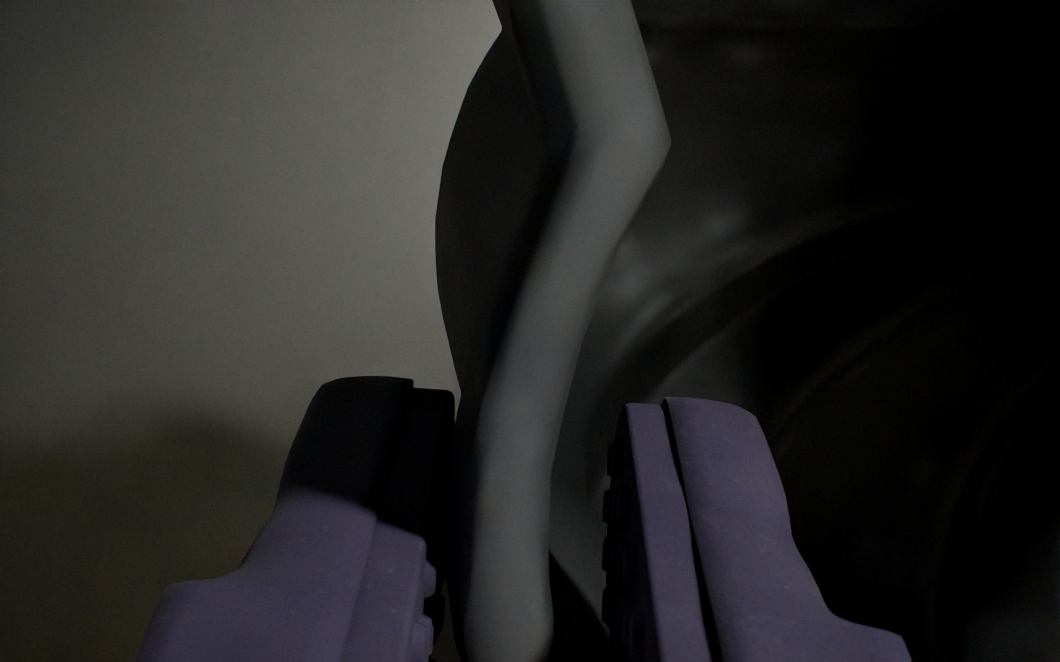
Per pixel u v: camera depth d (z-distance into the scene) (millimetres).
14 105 265
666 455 98
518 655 86
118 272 281
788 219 184
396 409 101
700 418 103
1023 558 221
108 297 280
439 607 95
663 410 106
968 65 174
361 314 310
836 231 186
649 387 189
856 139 183
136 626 294
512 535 83
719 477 94
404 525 85
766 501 93
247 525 304
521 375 79
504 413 80
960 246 187
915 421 208
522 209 81
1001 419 207
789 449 201
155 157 281
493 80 126
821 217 184
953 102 177
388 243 311
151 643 71
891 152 182
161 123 281
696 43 173
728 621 76
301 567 78
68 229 274
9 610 279
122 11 273
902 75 178
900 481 210
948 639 215
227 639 71
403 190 311
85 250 276
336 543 81
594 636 119
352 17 299
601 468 184
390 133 307
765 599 78
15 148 267
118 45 274
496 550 83
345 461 93
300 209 299
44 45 267
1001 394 204
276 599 74
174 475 293
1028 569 221
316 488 89
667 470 96
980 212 185
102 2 271
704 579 81
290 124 295
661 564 83
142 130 279
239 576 77
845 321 194
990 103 175
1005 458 219
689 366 194
